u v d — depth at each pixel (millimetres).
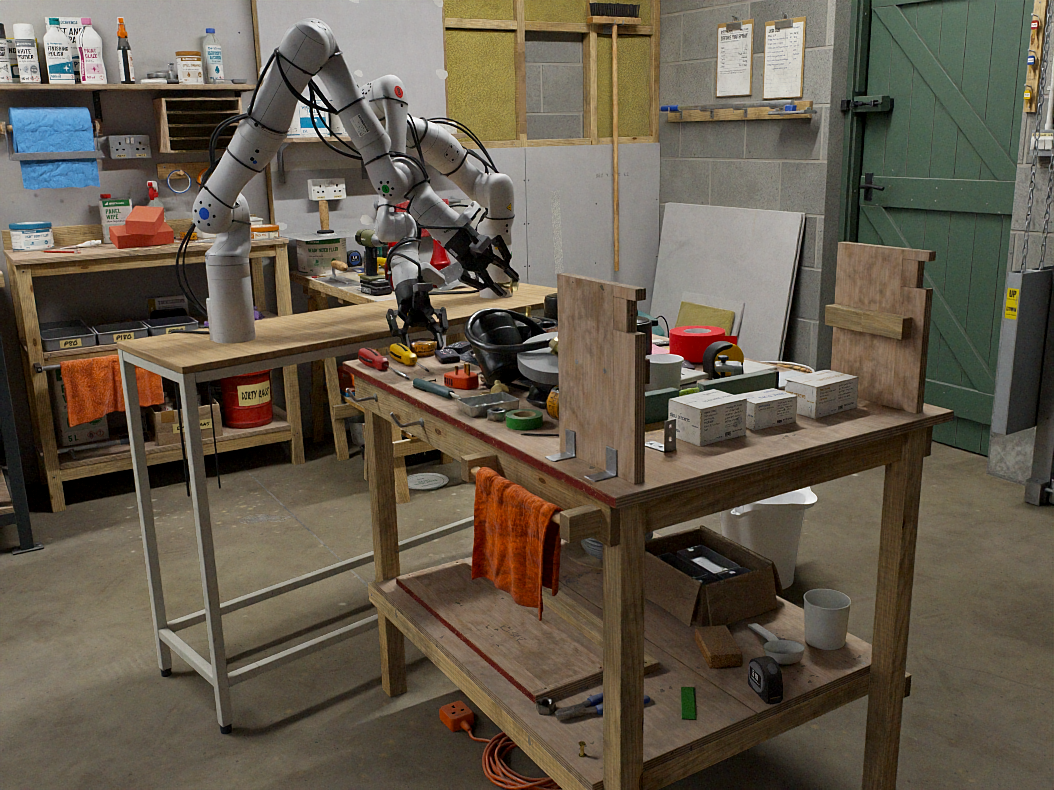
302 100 1966
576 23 4585
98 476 3879
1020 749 2075
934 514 3317
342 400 4342
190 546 3197
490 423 1683
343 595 2835
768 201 4399
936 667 2392
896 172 4012
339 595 2835
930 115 3841
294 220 4066
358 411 4012
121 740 2177
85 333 3609
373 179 2063
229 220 2115
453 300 2666
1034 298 3216
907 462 1706
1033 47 3265
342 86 2016
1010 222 3626
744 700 1743
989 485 3567
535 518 1444
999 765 2025
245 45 3900
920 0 3778
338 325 2358
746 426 1626
